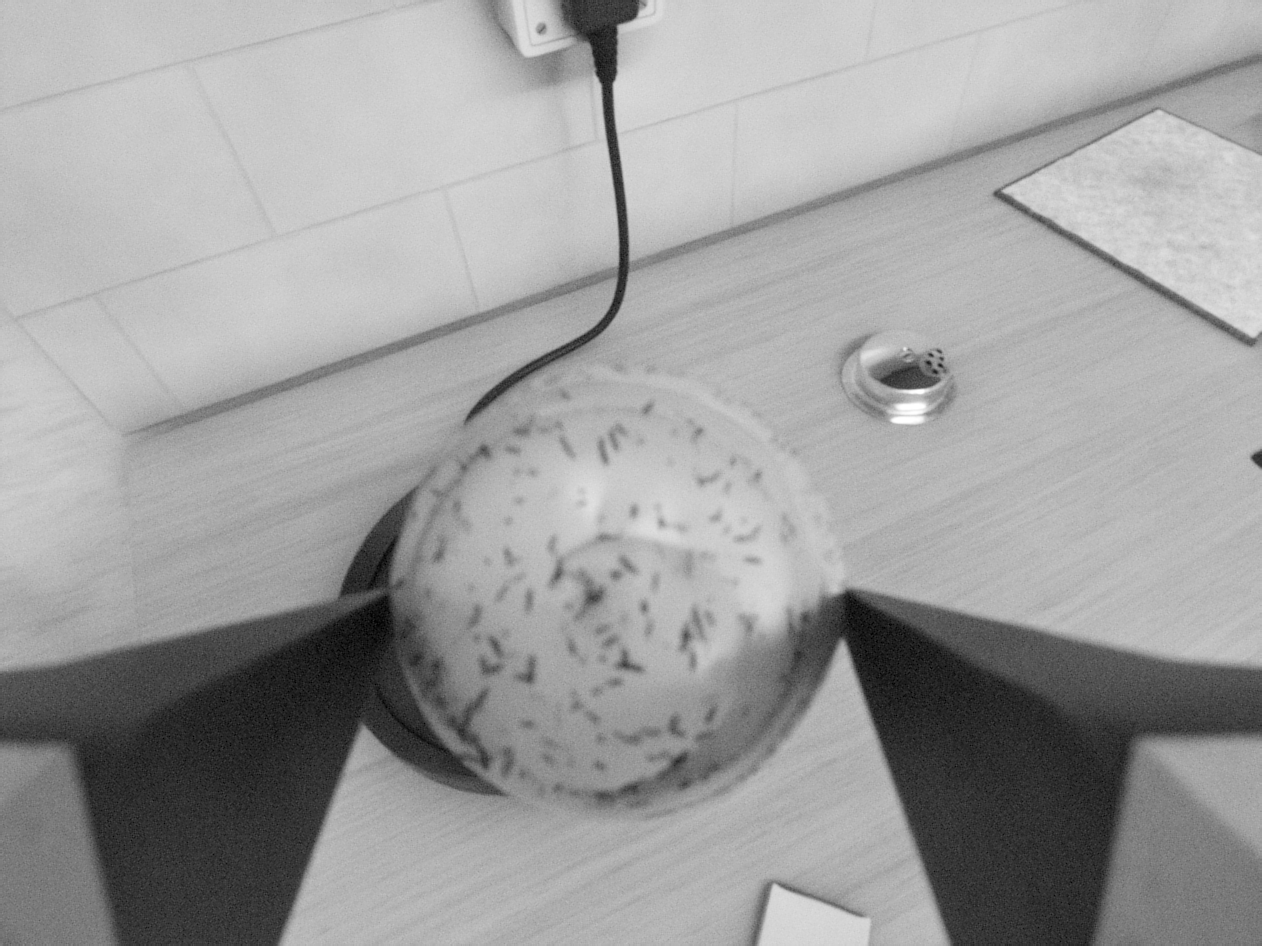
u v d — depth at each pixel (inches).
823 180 22.95
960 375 18.79
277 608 15.90
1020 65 22.96
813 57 19.69
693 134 19.85
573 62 17.13
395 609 3.87
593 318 20.78
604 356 19.87
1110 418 17.72
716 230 22.58
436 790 13.51
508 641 3.17
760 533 3.44
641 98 18.48
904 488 16.86
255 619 3.35
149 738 2.03
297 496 17.66
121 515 21.12
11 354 16.68
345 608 3.62
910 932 11.80
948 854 2.80
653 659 3.12
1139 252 20.98
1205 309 19.50
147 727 2.02
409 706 13.82
